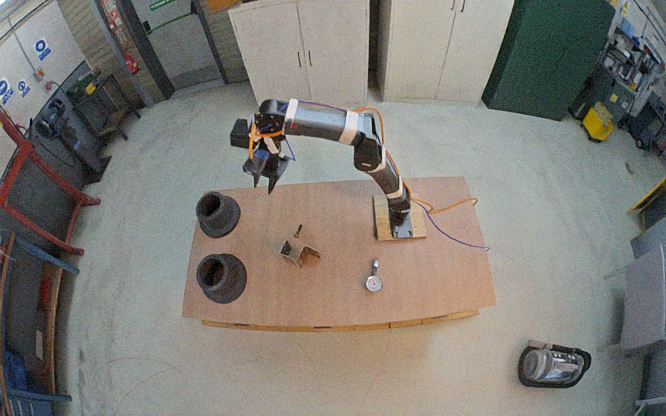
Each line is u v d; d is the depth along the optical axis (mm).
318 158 1844
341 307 766
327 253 859
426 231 870
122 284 1432
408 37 1526
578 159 1715
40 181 1323
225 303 783
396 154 1817
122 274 1472
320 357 1193
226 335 1267
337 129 515
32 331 912
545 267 1280
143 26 1726
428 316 725
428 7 1276
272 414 1032
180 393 1068
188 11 1745
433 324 1227
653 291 471
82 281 1439
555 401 792
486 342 1126
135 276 1463
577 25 920
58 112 1316
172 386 1087
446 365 1101
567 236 1357
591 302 1064
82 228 1723
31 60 777
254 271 843
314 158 1847
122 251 1571
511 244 1398
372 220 908
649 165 1610
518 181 1633
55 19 850
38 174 1286
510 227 1457
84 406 848
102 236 1656
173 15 1734
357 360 1172
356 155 565
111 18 1371
